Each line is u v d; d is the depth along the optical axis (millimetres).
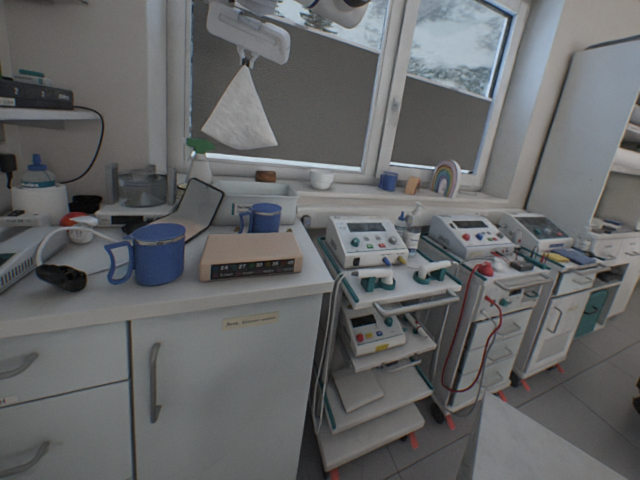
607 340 1885
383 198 1250
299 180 1353
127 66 756
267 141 690
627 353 1779
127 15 729
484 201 1577
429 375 1132
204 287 497
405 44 1308
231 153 1136
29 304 397
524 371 1322
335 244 937
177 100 994
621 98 1353
